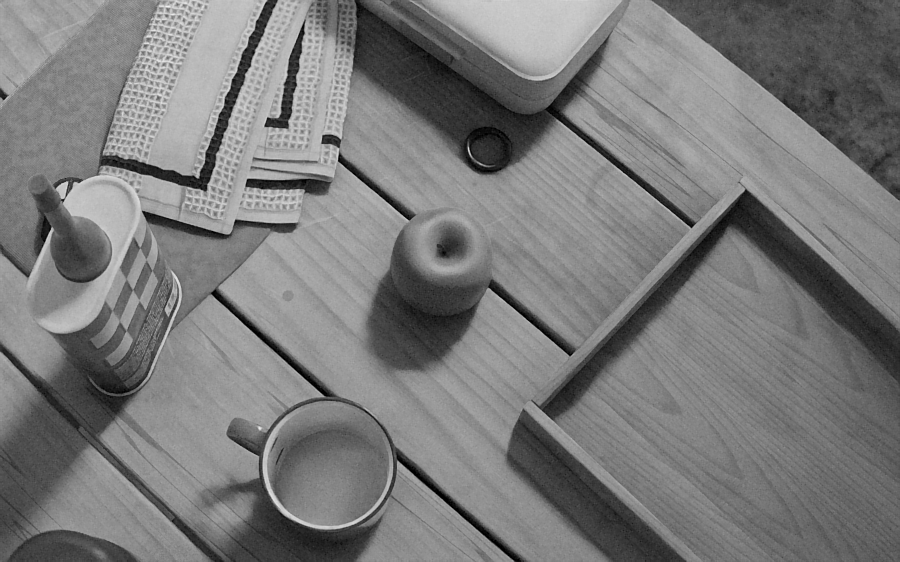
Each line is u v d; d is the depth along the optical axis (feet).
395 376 2.923
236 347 2.925
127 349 2.659
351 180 3.071
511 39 2.940
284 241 3.013
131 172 3.000
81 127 3.079
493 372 2.937
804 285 3.020
